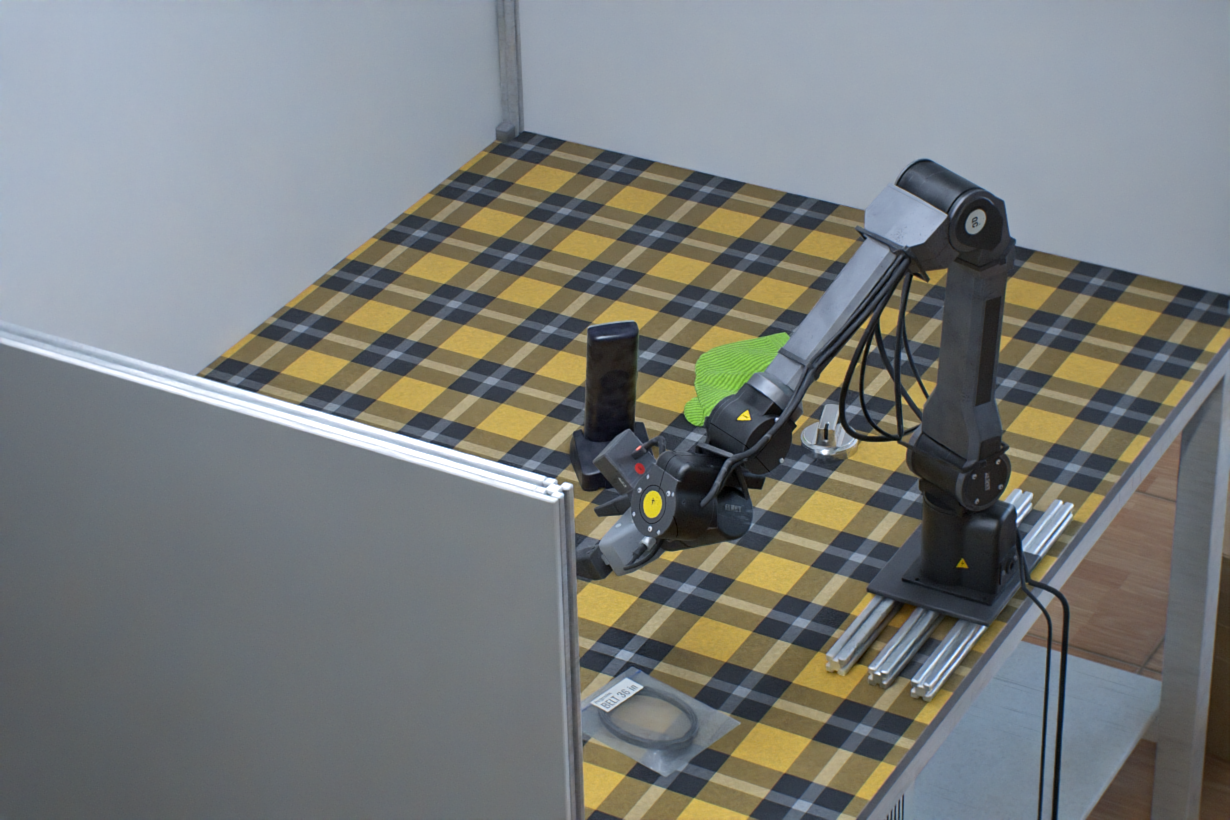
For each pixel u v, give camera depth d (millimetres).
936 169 2888
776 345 3537
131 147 3315
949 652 3014
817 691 3002
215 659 2413
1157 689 3888
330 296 3664
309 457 2261
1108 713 3850
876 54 3697
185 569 2382
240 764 2456
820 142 3793
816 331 2854
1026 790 3729
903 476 3312
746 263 3705
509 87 3969
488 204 3845
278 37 3507
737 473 2844
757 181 3866
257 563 2340
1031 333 3553
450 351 3552
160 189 3378
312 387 3493
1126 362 3495
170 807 2523
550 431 3404
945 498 3053
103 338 3352
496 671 2268
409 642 2298
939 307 3607
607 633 3089
